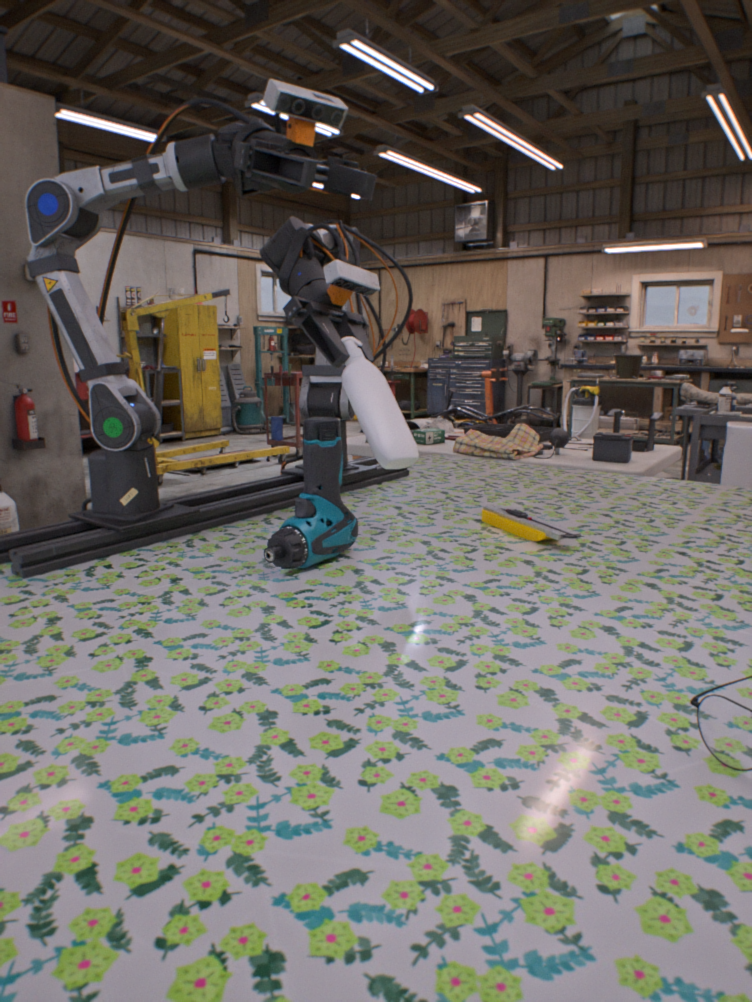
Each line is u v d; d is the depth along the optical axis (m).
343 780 0.408
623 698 0.502
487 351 9.866
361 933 0.297
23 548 0.786
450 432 2.879
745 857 0.337
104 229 7.492
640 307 8.700
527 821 0.370
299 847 0.351
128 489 0.901
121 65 6.843
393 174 10.475
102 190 0.823
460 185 9.014
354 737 0.455
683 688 0.515
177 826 0.367
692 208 8.181
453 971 0.277
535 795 0.392
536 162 9.100
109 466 0.900
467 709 0.490
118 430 0.870
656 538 0.928
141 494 0.910
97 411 0.867
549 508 1.107
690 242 7.668
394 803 0.387
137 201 8.004
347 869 0.336
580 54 8.554
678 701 0.496
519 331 9.599
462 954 0.285
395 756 0.433
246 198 9.405
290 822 0.371
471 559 0.841
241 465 6.524
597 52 8.431
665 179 8.258
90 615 0.665
